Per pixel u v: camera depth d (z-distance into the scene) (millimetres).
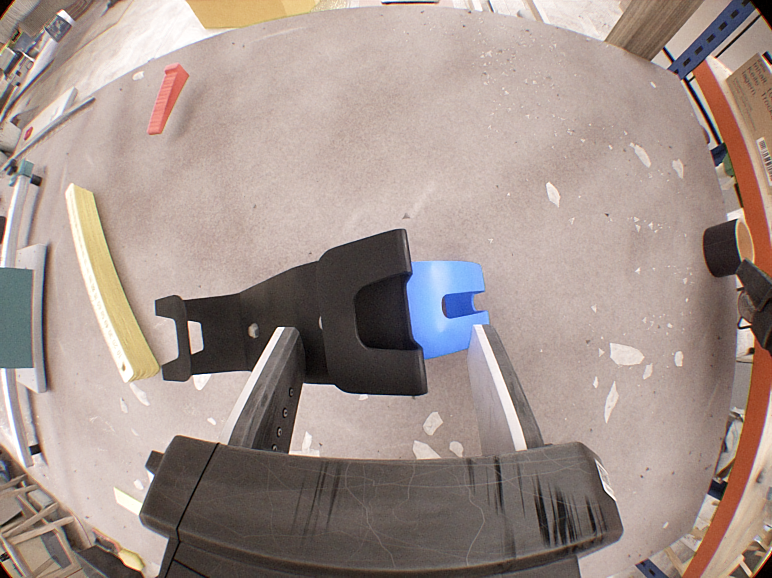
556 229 213
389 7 238
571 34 229
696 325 199
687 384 195
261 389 85
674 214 209
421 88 227
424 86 227
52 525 757
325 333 99
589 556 186
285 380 98
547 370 206
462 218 217
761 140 142
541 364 206
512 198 217
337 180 223
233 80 238
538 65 226
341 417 210
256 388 86
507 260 213
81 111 256
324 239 220
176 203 229
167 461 50
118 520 208
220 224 225
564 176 216
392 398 210
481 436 95
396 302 105
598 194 214
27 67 1429
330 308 98
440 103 225
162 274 225
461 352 210
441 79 227
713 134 553
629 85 221
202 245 225
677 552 803
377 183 222
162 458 58
